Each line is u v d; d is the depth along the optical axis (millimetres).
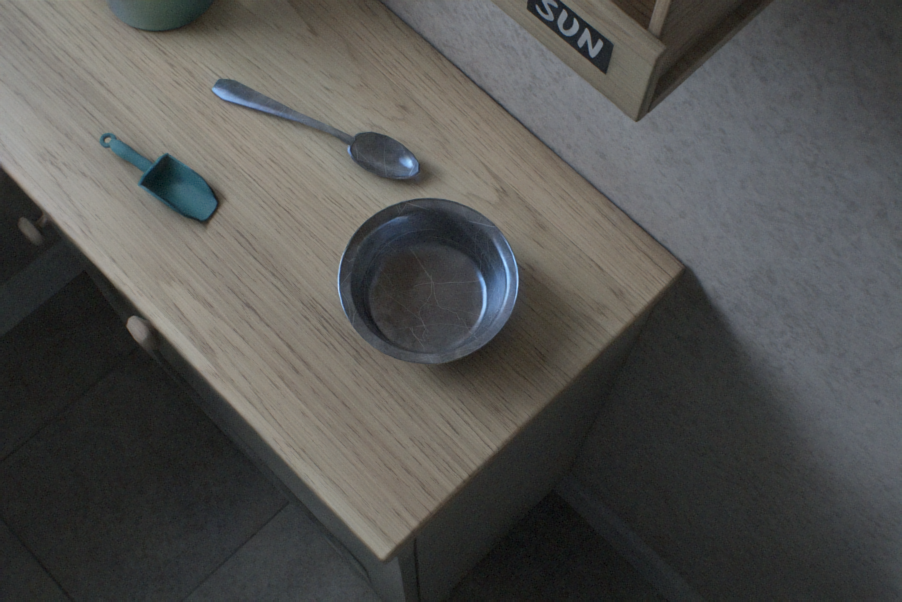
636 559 1559
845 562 1048
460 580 1509
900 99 572
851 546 1012
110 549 1603
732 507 1173
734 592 1376
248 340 843
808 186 683
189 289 857
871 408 813
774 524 1116
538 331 848
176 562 1598
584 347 844
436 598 1432
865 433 845
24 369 1695
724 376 963
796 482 1005
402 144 891
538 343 845
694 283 885
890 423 807
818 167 662
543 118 883
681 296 918
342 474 809
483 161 898
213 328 846
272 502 1629
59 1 947
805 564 1129
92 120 907
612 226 879
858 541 992
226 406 1295
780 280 784
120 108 911
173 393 1685
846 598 1109
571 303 857
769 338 855
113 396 1682
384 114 912
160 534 1611
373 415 824
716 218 791
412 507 801
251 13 945
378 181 891
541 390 832
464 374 836
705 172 760
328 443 816
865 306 727
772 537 1146
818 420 888
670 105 735
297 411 825
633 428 1234
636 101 512
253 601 1580
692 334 953
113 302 1393
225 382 832
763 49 626
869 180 636
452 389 832
